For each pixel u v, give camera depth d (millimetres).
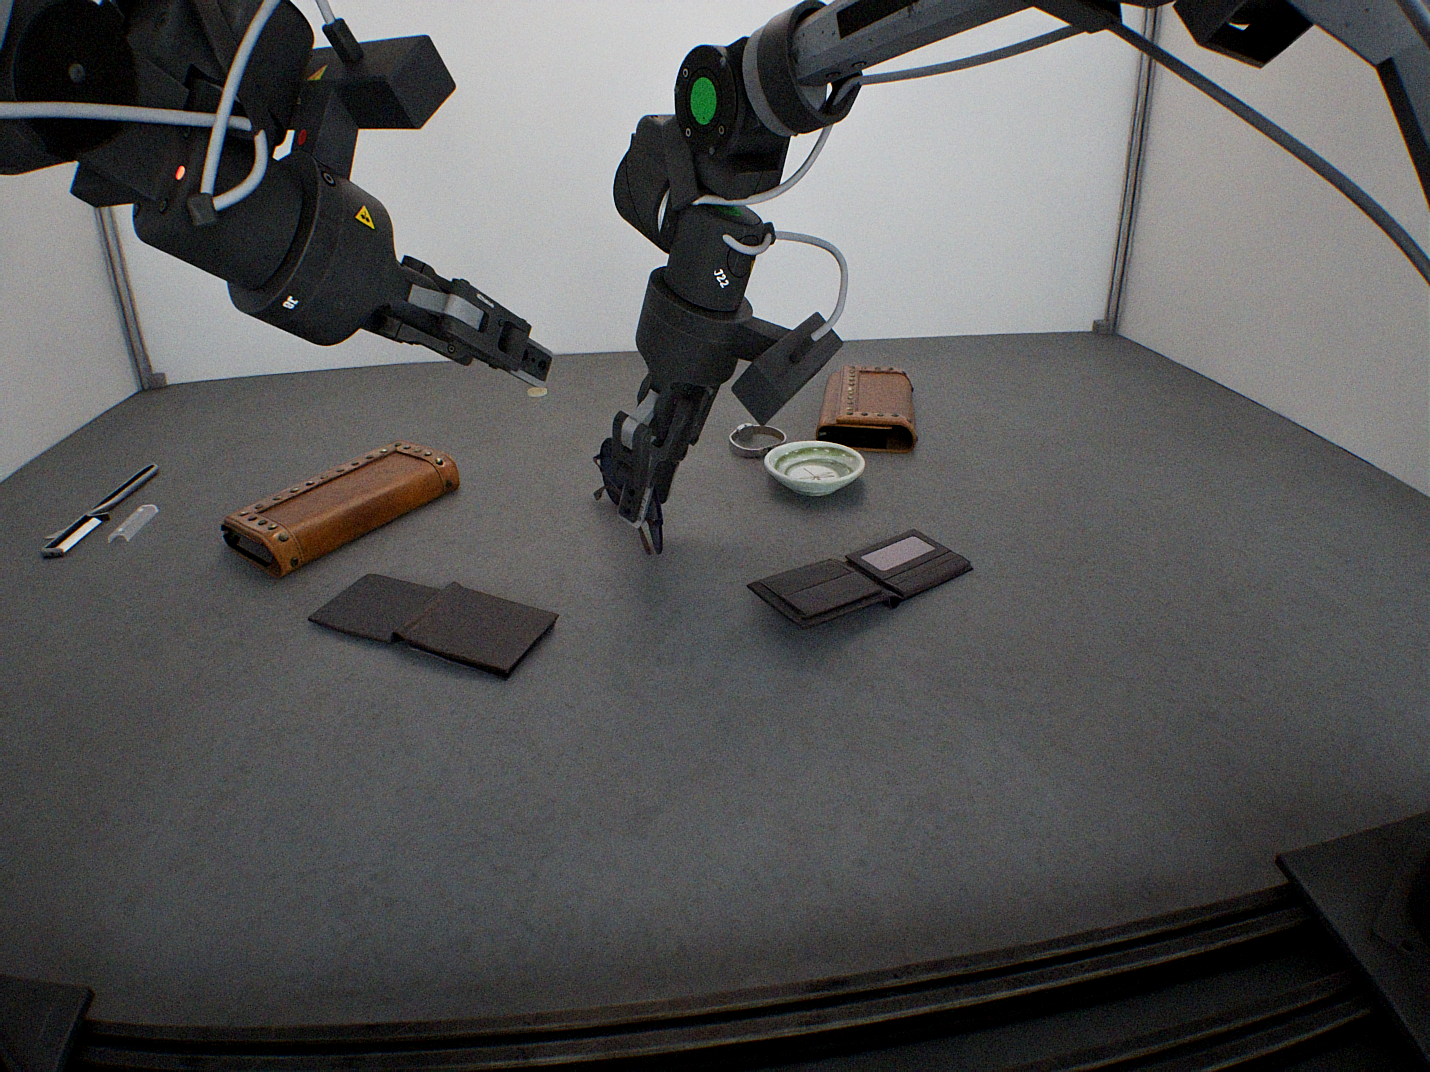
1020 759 412
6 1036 230
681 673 481
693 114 438
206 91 286
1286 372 874
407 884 346
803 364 491
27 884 327
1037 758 412
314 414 928
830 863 357
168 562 610
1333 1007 257
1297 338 852
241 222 302
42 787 384
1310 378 837
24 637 511
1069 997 286
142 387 1053
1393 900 282
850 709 450
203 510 696
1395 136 681
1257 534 628
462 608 527
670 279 496
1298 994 264
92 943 305
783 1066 276
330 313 347
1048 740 424
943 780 400
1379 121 698
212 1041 255
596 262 1094
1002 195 1128
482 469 767
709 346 499
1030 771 404
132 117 243
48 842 351
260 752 419
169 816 374
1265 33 279
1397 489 704
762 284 1138
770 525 654
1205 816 371
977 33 1031
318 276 331
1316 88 776
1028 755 414
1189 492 701
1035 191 1132
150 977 294
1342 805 369
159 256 1002
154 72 255
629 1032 271
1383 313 727
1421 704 431
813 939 322
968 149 1095
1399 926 271
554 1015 272
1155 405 916
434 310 369
